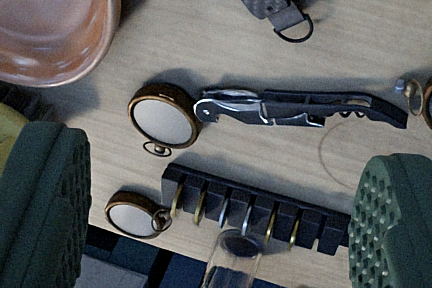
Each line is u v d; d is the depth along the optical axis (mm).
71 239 101
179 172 422
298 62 330
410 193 97
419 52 299
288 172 396
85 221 115
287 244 455
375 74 318
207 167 420
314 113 335
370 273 103
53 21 355
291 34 318
